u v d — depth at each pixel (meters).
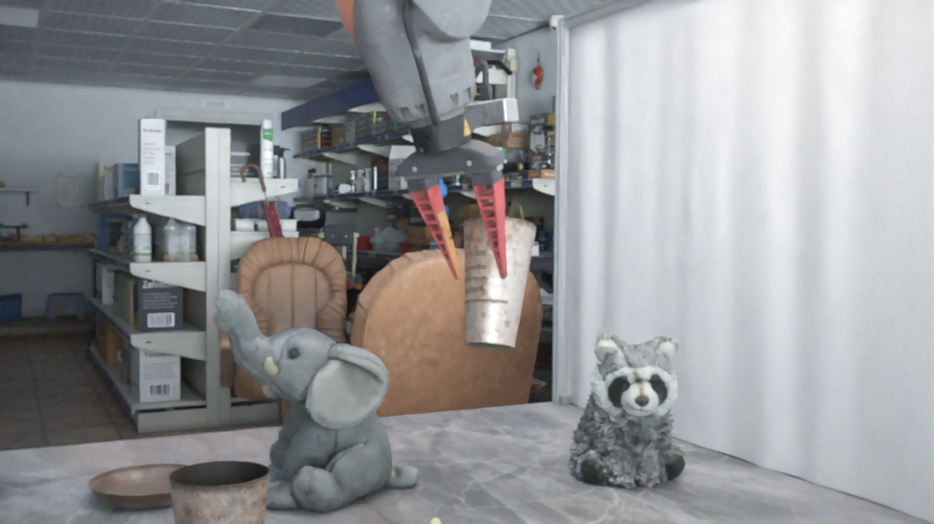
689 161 1.510
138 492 1.199
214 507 0.753
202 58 7.355
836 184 1.242
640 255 1.635
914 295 1.135
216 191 4.801
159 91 9.181
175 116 9.247
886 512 1.154
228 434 1.549
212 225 4.799
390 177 7.390
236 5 5.548
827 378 1.260
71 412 5.192
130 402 4.771
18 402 5.465
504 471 1.331
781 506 1.175
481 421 1.668
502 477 1.300
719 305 1.453
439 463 1.373
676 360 1.552
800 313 1.309
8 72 8.129
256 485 0.771
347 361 1.156
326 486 1.117
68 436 4.612
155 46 6.866
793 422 1.322
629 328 1.663
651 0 1.585
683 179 1.527
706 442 1.481
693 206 1.502
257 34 6.398
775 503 1.188
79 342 8.191
